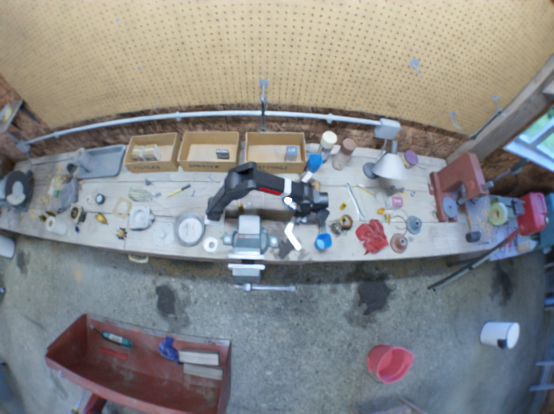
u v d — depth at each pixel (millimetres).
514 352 1379
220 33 574
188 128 1088
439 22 427
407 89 744
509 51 381
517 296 1638
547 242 1135
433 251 1037
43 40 372
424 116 874
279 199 1098
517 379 1203
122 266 1688
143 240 1008
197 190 1099
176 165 1103
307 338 1581
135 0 397
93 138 1076
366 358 1522
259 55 667
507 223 1318
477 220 1106
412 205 1117
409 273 1758
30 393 967
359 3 447
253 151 1174
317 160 1113
